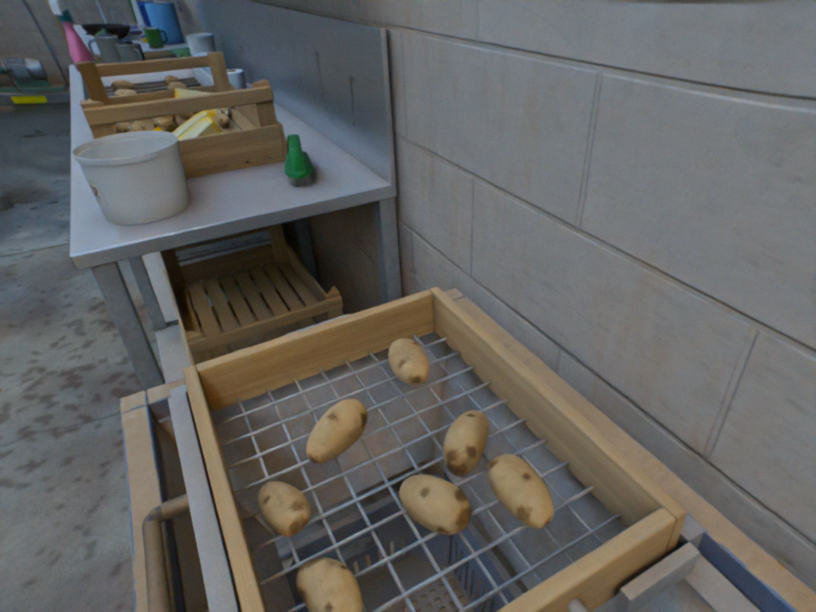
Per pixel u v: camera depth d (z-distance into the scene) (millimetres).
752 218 496
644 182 592
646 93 557
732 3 462
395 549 1122
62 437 1787
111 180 961
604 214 658
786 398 520
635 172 598
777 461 549
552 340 832
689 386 619
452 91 880
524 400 660
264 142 1267
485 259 939
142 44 3188
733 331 548
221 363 688
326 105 1380
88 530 1494
